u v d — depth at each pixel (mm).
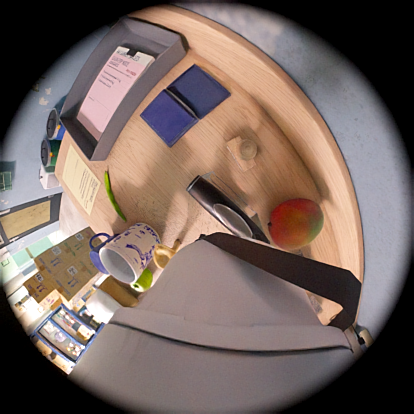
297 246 181
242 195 245
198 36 97
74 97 171
